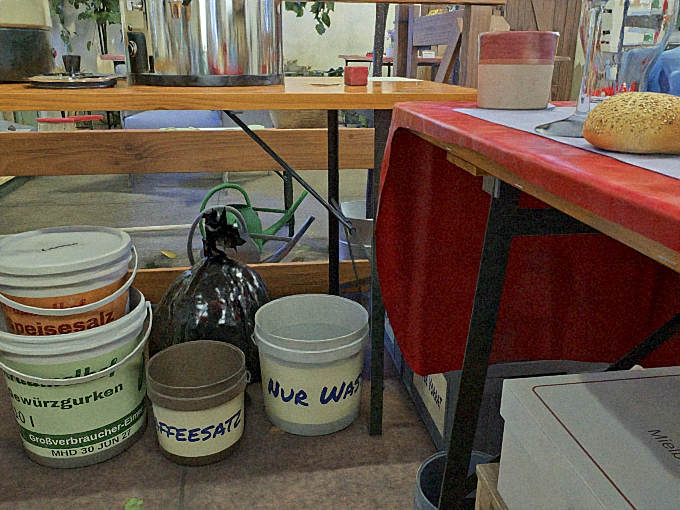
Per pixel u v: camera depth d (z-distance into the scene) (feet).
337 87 4.033
